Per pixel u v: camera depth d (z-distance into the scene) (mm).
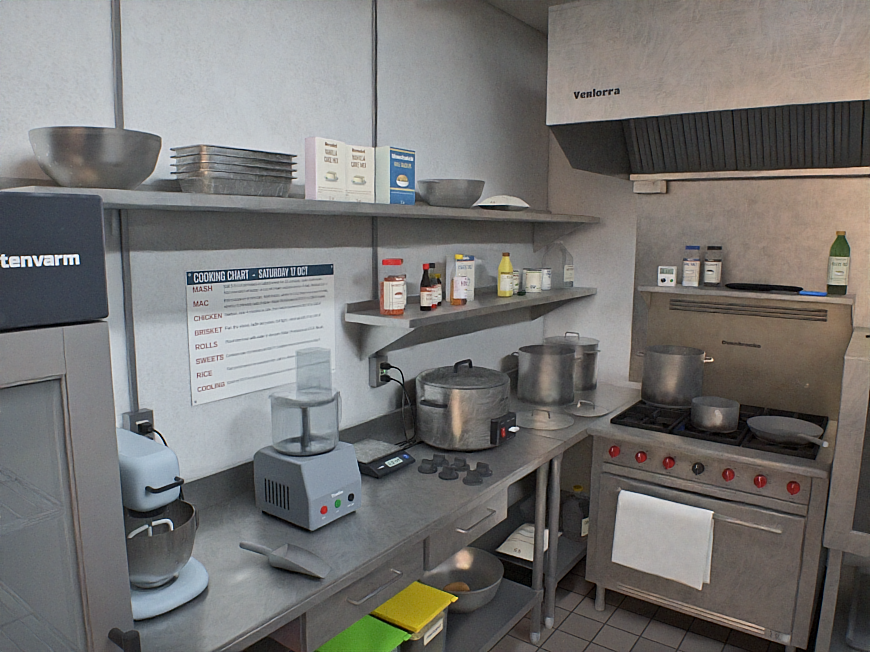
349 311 2324
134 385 1711
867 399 2035
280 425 2166
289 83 2061
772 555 2345
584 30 2291
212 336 1911
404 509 1911
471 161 2959
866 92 1807
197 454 1909
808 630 2338
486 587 2564
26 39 1421
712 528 2446
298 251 2162
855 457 2070
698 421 2616
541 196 3556
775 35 1930
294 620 1488
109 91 1593
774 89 1952
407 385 2720
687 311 3134
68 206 769
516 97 3240
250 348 2030
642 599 2717
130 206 1454
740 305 2981
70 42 1501
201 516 1842
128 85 1631
